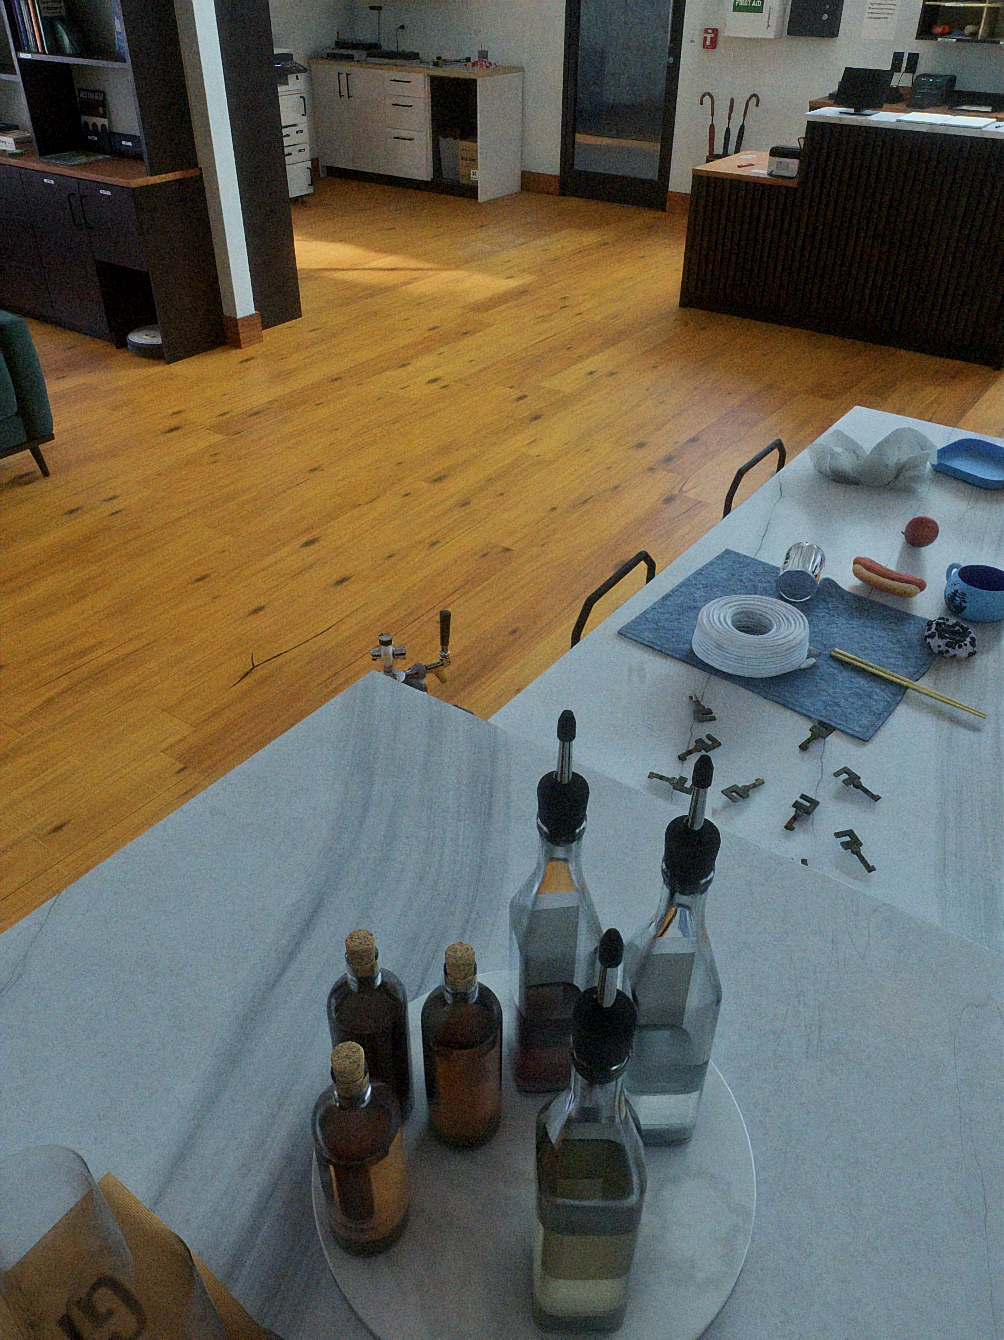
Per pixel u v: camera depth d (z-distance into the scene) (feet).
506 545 12.007
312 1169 2.298
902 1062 2.569
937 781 4.496
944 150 15.874
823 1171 2.342
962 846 4.176
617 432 14.737
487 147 26.683
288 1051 2.585
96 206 15.984
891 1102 2.481
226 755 8.927
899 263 17.015
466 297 20.133
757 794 4.422
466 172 27.152
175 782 8.641
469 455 14.064
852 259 17.485
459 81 27.440
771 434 14.707
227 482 13.337
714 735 4.746
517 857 3.131
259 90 16.617
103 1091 2.493
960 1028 2.649
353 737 3.592
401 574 11.454
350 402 15.621
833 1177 2.330
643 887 3.035
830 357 17.393
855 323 18.009
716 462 13.920
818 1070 2.549
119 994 2.721
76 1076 2.526
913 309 17.295
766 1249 2.202
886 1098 2.489
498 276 21.371
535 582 11.328
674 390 16.101
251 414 15.214
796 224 17.679
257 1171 2.335
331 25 28.476
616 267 21.993
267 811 3.288
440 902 2.984
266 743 9.062
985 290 16.525
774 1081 2.524
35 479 13.380
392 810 3.295
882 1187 2.312
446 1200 2.241
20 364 12.442
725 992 2.736
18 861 7.900
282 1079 2.522
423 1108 2.416
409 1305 2.069
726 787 4.457
